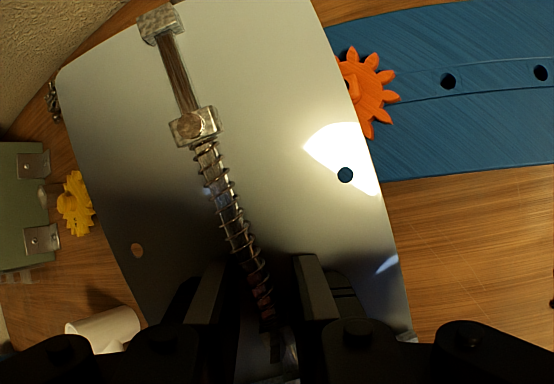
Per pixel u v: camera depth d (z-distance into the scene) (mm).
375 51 151
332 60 82
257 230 93
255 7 79
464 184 154
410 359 50
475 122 132
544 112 112
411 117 147
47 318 408
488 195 148
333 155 88
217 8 80
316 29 81
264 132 87
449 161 140
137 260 96
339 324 55
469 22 124
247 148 88
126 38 82
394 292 97
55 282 374
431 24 134
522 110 118
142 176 91
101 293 315
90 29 298
